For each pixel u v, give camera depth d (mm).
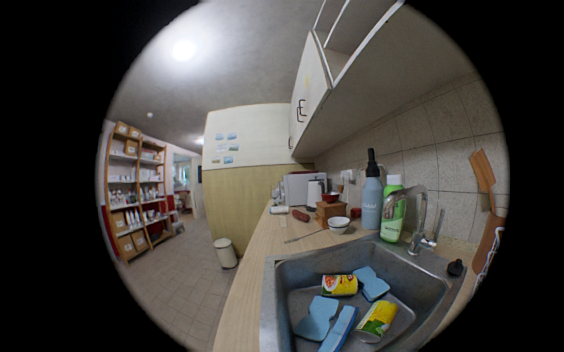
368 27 113
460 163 118
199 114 1170
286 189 931
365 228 428
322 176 988
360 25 116
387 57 116
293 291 272
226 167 1306
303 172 1011
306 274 290
